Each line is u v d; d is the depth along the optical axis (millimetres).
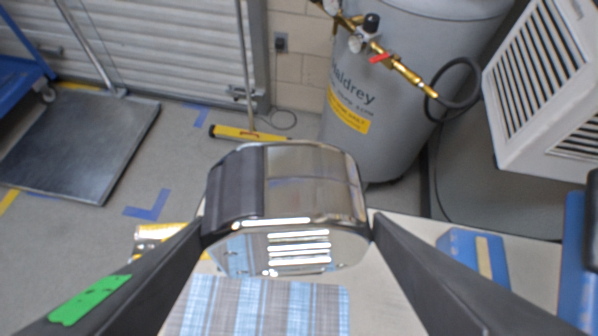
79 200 1385
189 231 128
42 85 1662
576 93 375
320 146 143
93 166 1477
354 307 437
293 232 124
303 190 128
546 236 696
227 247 134
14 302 1211
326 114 1204
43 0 1440
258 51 1441
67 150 1520
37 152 1504
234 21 1359
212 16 1360
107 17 1464
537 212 740
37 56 1580
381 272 466
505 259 415
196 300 429
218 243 129
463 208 1116
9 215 1408
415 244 110
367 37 695
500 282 396
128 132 1599
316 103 1784
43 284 1255
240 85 1669
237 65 1560
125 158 1519
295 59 1551
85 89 1806
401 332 422
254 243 132
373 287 453
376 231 147
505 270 405
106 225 1408
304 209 123
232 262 154
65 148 1526
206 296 433
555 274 476
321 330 417
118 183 1529
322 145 144
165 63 1638
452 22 686
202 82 1712
